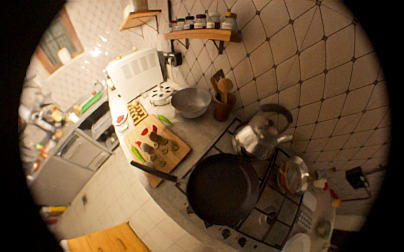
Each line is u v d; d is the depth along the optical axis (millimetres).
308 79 175
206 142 431
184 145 397
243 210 210
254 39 220
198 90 525
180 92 510
